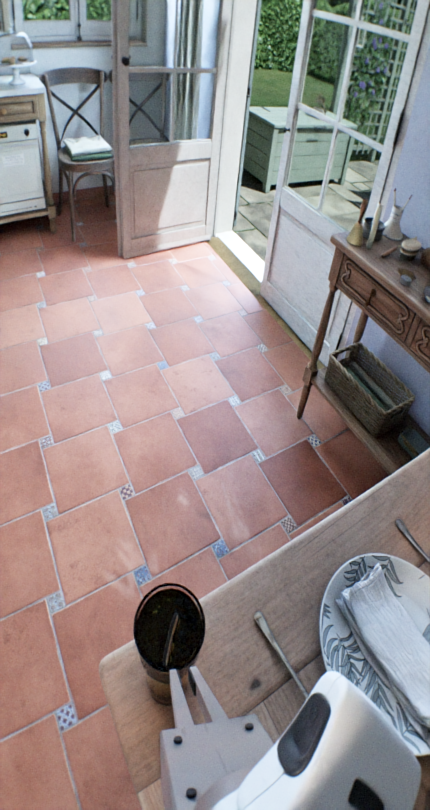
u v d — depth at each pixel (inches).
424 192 62.08
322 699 6.78
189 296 106.54
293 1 379.21
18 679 47.14
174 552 60.87
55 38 112.09
